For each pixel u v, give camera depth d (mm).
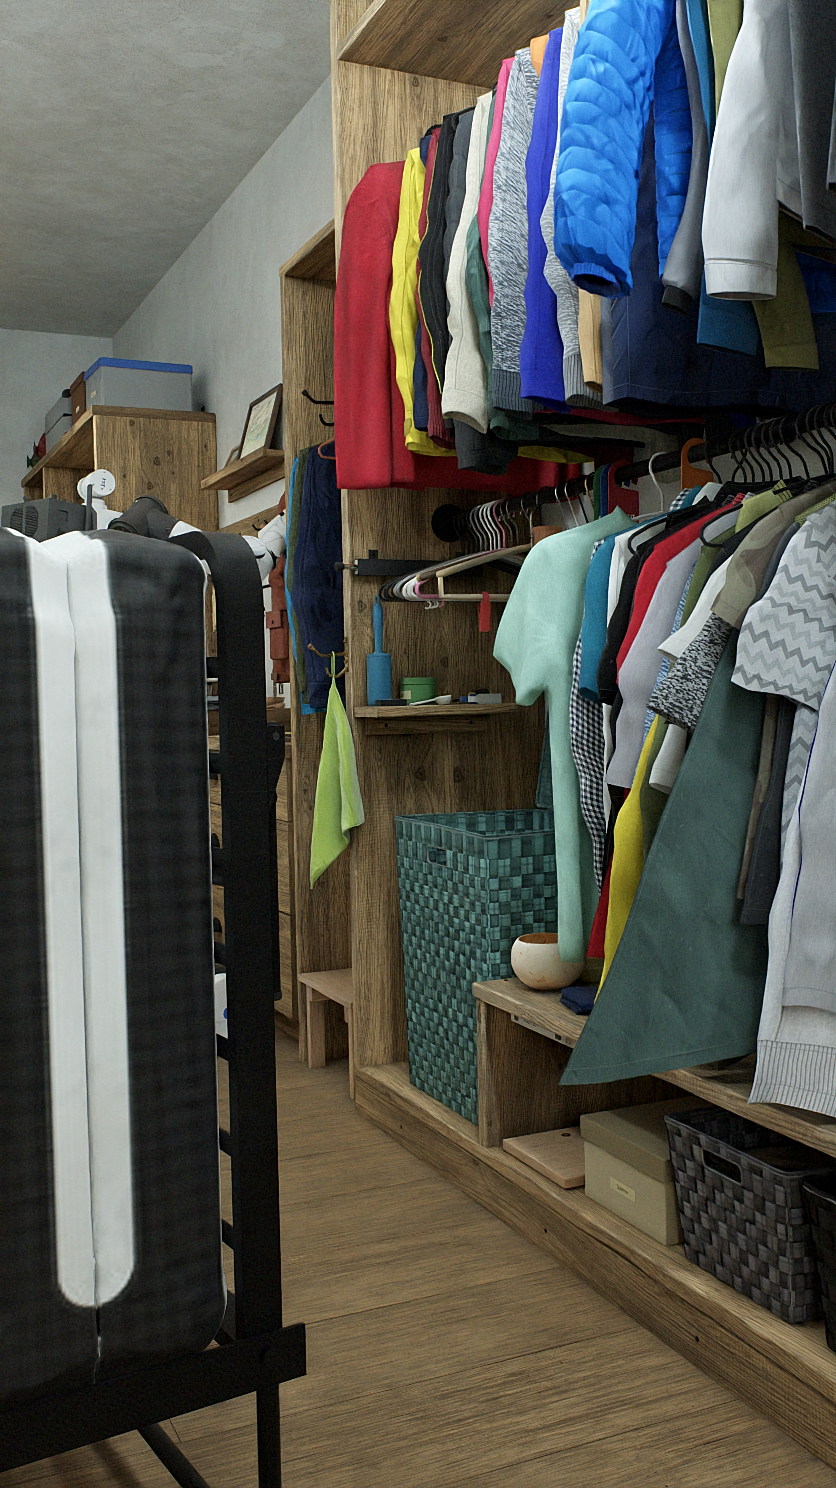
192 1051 1264
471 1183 2481
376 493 2946
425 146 2589
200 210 5403
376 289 2758
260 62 4148
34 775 1165
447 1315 2023
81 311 6781
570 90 1752
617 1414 1738
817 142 1586
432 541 3005
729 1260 1840
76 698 1194
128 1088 1217
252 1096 1285
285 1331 1299
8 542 1169
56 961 1180
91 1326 1205
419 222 2533
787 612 1645
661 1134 2088
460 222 2364
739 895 1688
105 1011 1206
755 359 2023
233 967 1273
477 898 2488
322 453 3212
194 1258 1269
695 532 1961
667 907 1691
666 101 1818
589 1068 1674
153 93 4346
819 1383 1618
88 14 3835
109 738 1200
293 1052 3523
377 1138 2831
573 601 2170
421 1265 2201
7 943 1158
